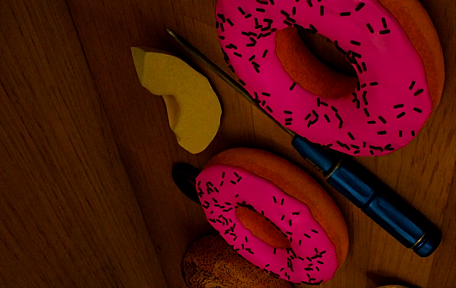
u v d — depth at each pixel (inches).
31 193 19.45
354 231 16.85
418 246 14.51
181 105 15.84
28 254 20.42
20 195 19.10
